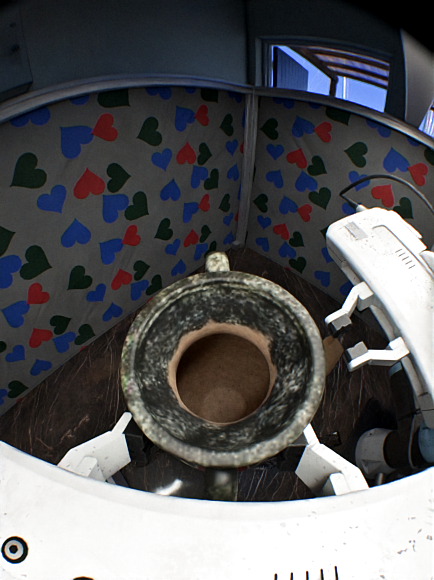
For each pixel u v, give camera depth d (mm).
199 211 600
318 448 68
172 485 409
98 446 75
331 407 467
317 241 587
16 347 444
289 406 83
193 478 415
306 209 544
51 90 150
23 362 484
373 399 430
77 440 473
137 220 482
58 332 521
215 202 617
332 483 50
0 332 390
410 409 243
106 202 396
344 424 437
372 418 399
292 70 776
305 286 705
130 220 469
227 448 76
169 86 263
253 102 370
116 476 395
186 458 74
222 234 753
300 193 521
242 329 124
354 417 441
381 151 251
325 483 60
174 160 424
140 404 87
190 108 333
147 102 276
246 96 364
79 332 576
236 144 492
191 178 494
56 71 357
